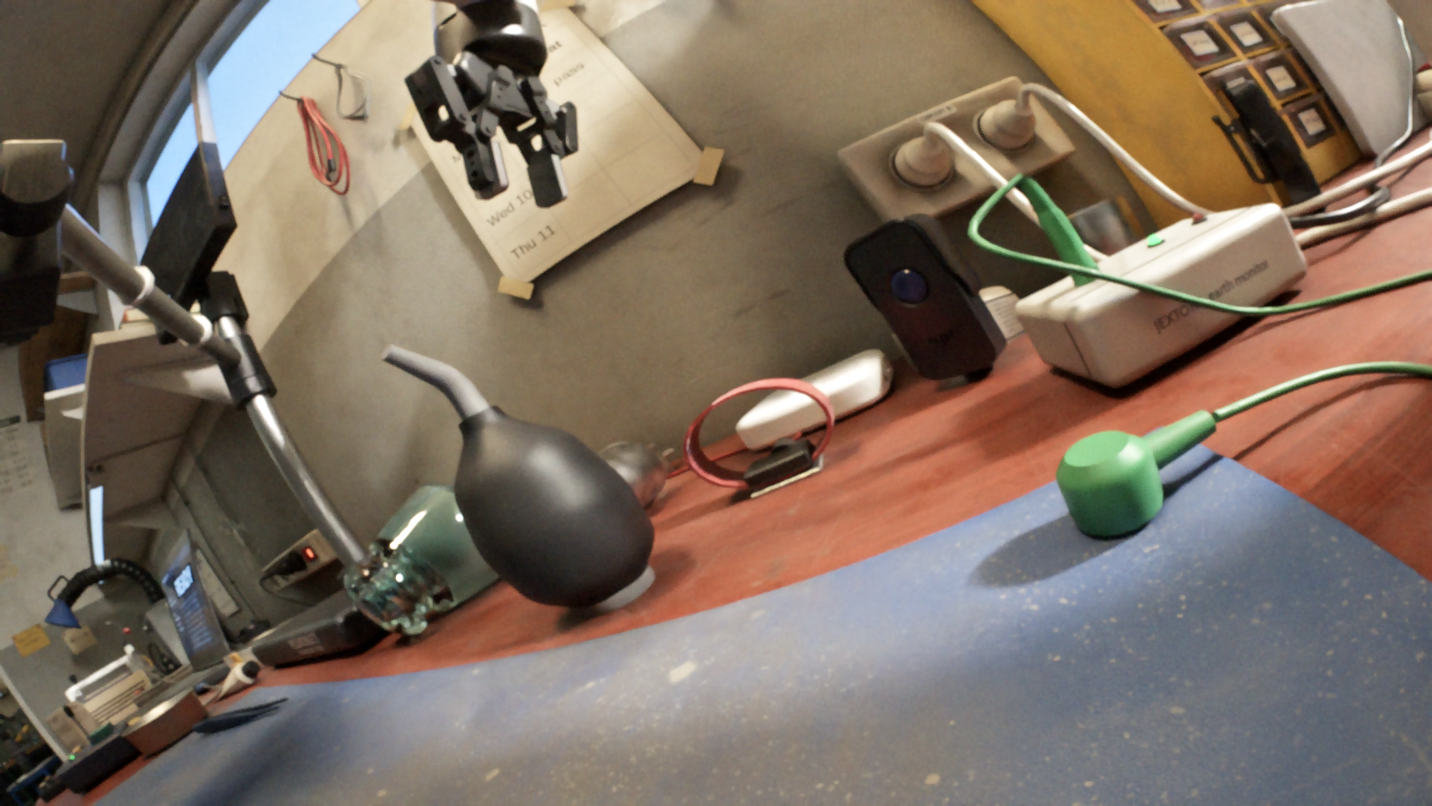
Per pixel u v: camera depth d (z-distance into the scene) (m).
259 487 0.652
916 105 0.330
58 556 0.781
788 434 0.288
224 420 0.639
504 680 0.133
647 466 0.301
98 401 0.402
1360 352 0.054
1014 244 0.345
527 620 0.194
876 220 0.365
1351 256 0.079
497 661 0.152
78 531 0.908
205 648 0.477
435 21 0.232
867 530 0.134
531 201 0.417
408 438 0.526
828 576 0.114
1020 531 0.089
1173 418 0.093
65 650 0.624
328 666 0.259
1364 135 0.101
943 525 0.114
